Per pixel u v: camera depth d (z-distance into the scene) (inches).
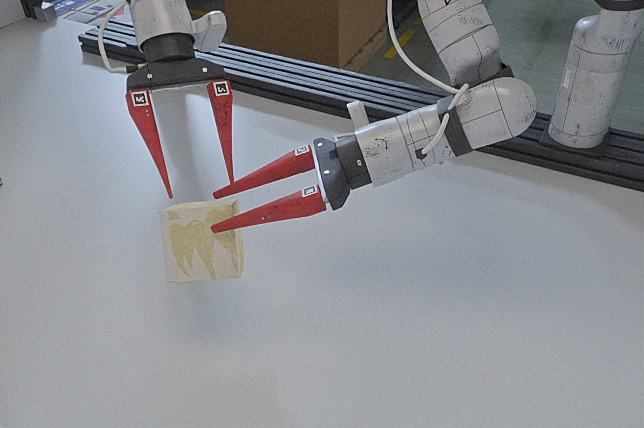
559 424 28.24
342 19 108.22
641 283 34.81
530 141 43.20
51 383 30.55
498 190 41.60
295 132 47.77
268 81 50.91
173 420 28.80
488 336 32.15
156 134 30.49
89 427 28.64
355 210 40.31
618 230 38.25
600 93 39.33
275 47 116.26
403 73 120.69
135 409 29.30
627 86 114.48
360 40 118.81
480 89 27.37
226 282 35.55
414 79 118.69
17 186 43.12
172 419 28.84
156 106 51.30
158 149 30.44
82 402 29.67
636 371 30.35
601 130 41.39
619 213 39.49
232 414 28.96
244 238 38.43
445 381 30.10
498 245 37.44
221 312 33.80
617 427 28.09
